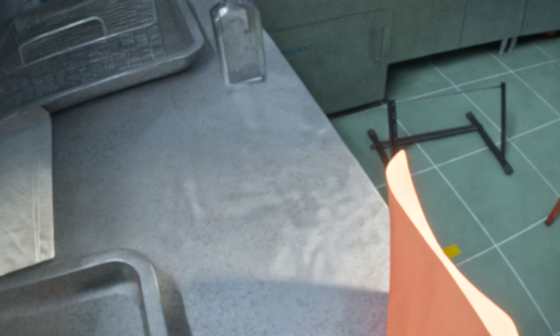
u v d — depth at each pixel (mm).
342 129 1732
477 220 1370
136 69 450
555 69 1973
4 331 264
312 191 351
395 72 1990
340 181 356
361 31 1465
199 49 473
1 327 266
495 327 236
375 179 1534
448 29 1747
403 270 148
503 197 1424
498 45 2141
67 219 347
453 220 1379
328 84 1588
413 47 1756
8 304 273
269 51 507
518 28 1886
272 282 296
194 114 433
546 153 1554
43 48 579
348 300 281
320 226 326
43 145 417
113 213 349
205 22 577
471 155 1580
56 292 282
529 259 1235
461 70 1980
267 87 455
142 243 326
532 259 1233
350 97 1673
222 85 465
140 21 591
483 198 1431
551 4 1839
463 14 1712
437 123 1720
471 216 1383
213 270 306
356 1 1347
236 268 306
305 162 374
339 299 283
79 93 450
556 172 1479
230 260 311
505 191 1442
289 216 335
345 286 289
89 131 429
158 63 455
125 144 409
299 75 1513
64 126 440
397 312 152
